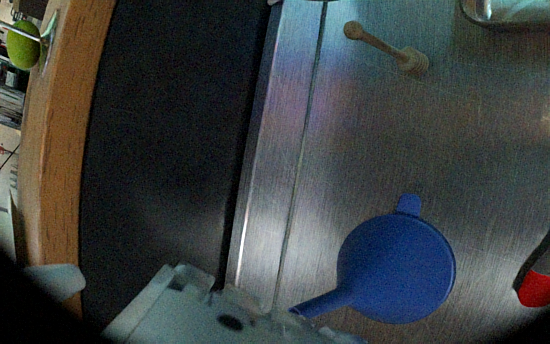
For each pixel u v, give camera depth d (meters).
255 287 0.274
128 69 0.255
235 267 0.269
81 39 0.233
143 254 0.225
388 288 0.184
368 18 0.357
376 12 0.353
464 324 0.165
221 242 0.286
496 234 0.194
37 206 0.174
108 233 0.208
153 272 0.225
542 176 0.191
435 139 0.264
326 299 0.165
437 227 0.228
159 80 0.275
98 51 0.242
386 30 0.338
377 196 0.276
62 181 0.197
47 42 0.243
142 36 0.269
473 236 0.205
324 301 0.162
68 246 0.180
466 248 0.204
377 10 0.353
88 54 0.236
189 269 0.087
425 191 0.250
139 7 0.270
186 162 0.280
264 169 0.312
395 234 0.228
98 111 0.230
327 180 0.316
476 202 0.218
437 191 0.243
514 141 0.219
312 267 0.281
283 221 0.318
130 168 0.240
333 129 0.335
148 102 0.264
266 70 0.340
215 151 0.304
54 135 0.202
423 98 0.286
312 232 0.300
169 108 0.277
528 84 0.228
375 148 0.298
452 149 0.251
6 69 2.272
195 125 0.293
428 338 0.175
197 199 0.279
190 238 0.263
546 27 0.210
